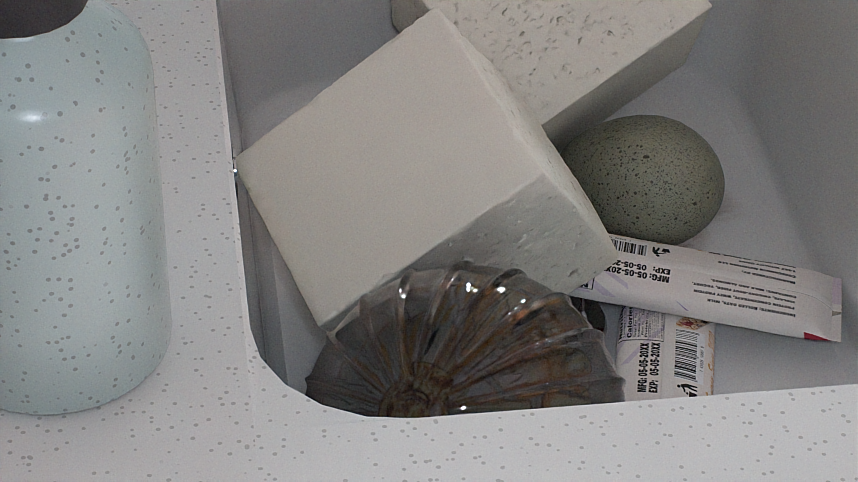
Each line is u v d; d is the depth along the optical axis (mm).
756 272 825
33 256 535
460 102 726
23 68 511
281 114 948
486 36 835
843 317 835
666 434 578
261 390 590
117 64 524
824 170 860
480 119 720
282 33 943
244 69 929
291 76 957
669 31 836
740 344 827
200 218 651
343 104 746
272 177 747
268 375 595
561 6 838
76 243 536
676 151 834
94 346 561
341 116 744
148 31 737
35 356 558
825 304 819
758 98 941
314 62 959
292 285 849
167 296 588
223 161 676
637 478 563
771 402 590
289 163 746
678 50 879
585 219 747
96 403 575
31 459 563
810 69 878
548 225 736
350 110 743
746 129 946
